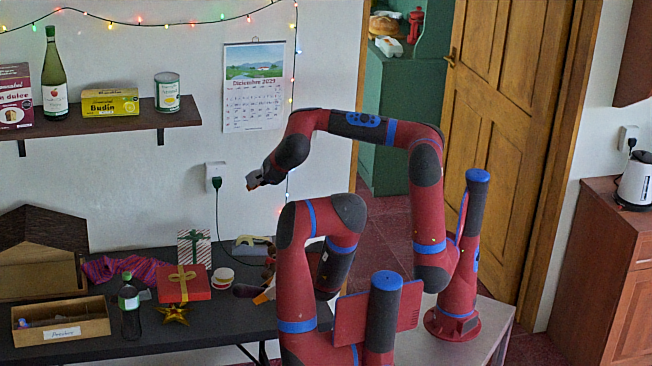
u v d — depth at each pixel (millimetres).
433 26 4665
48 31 2532
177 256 3103
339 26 2952
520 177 3911
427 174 2483
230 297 2903
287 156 2573
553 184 3673
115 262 3034
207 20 2801
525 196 3860
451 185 4599
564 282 3816
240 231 3238
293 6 2867
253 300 2721
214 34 2832
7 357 2530
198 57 2855
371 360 2222
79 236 2840
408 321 2267
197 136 2995
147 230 3117
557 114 3590
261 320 2801
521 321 4051
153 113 2747
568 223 3726
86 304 2740
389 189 5104
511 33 3834
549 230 3737
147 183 3025
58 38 2676
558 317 3887
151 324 2740
